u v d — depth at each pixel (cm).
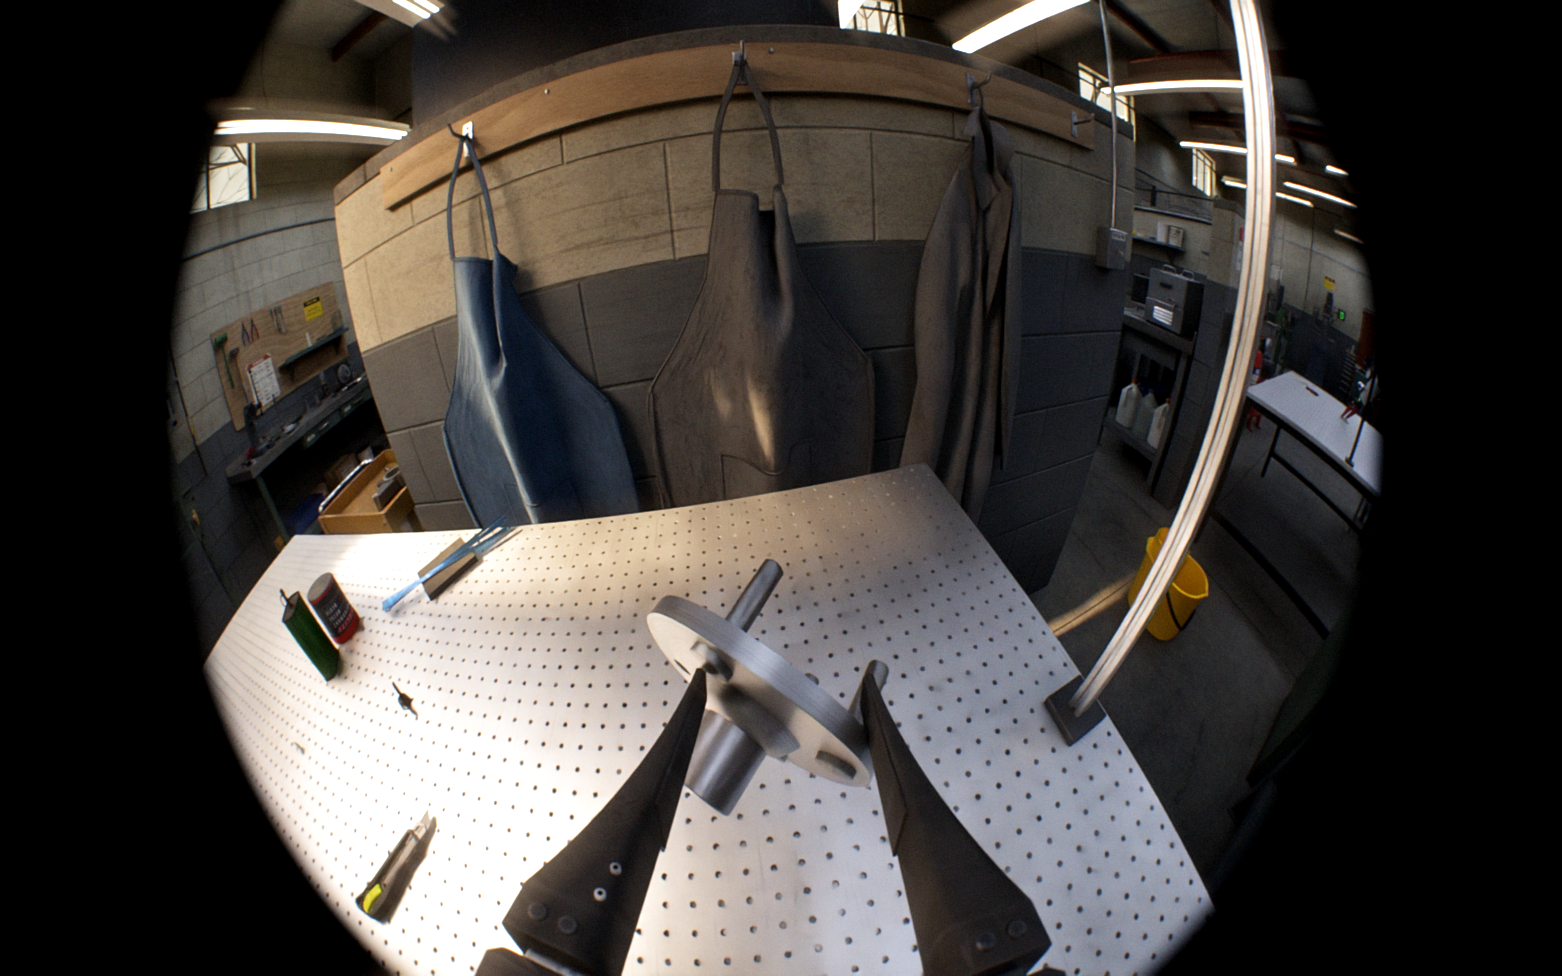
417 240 54.7
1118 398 267.9
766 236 66.9
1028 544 118.8
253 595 28.9
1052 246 77.0
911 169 67.1
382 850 12.3
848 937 16.6
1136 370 218.5
